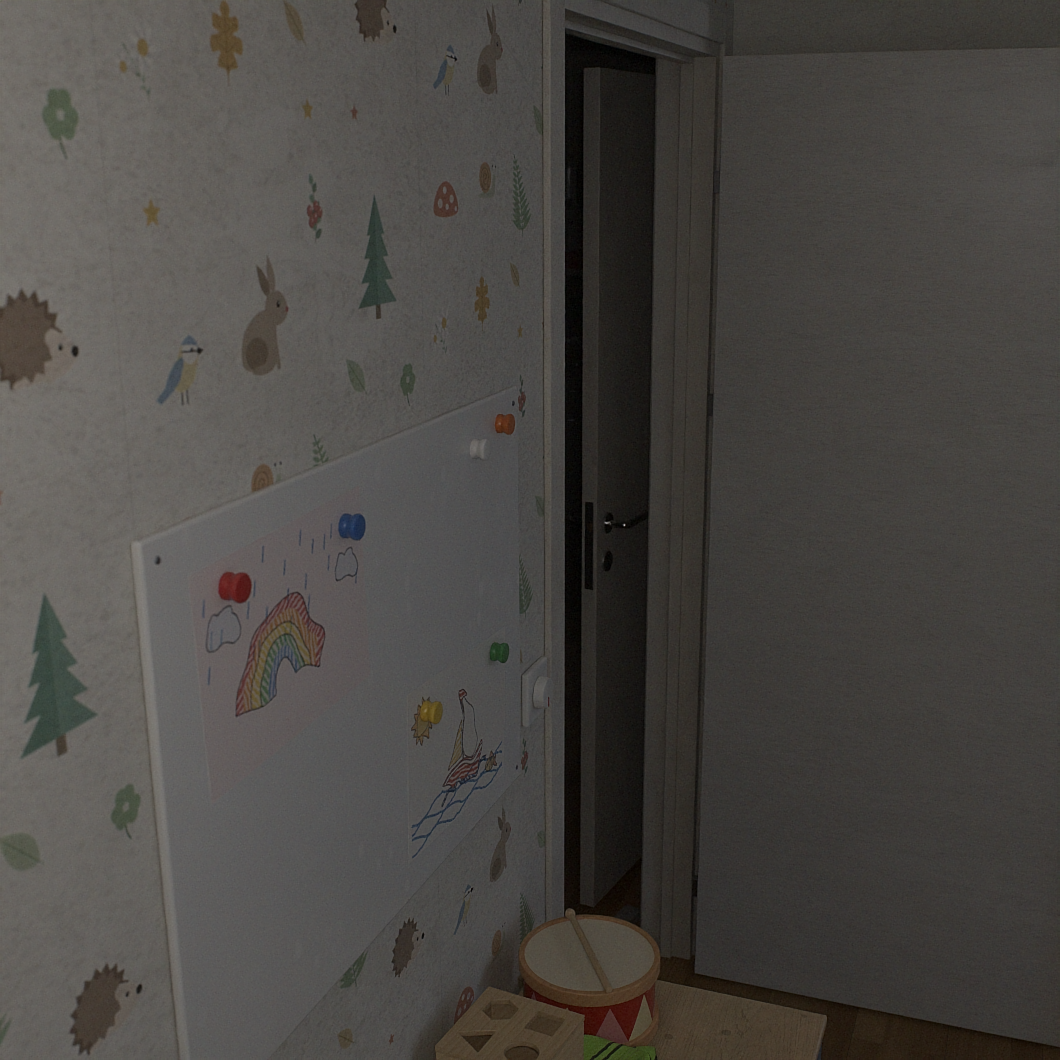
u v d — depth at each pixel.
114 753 1.032
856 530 2.691
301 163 1.210
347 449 1.343
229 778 1.169
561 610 1.986
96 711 1.007
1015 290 2.466
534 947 1.876
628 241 3.056
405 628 1.482
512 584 1.784
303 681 1.277
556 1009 1.688
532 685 1.898
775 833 2.927
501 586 1.746
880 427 2.621
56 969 0.988
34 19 0.878
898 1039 2.860
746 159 2.584
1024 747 2.677
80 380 0.956
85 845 1.008
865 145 2.497
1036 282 2.449
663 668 2.986
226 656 1.147
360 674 1.388
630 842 3.531
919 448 2.604
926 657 2.704
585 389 3.027
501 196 1.657
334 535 1.309
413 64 1.400
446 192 1.506
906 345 2.563
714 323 2.772
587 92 2.852
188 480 1.092
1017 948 2.790
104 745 1.020
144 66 0.989
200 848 1.135
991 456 2.558
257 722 1.204
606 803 3.354
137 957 1.083
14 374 0.893
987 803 2.734
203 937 1.152
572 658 5.114
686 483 2.856
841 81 2.484
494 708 1.762
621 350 3.096
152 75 0.999
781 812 2.909
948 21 2.576
